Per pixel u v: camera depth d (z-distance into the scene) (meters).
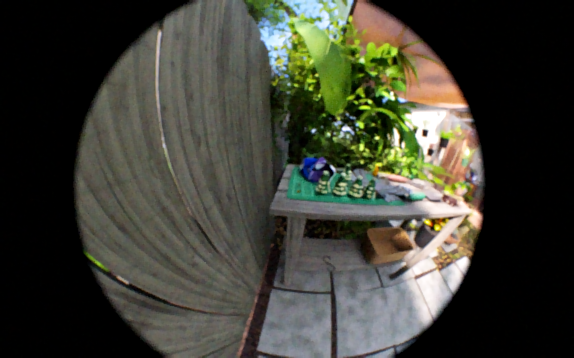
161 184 0.100
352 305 0.377
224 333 0.158
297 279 0.602
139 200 0.070
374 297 0.371
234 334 0.203
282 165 2.475
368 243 0.463
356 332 0.224
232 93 0.214
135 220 0.062
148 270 0.063
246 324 0.320
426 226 0.516
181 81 0.086
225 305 0.208
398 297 0.293
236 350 0.174
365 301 0.371
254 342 0.244
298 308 0.426
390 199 0.217
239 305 0.289
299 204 0.234
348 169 0.304
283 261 0.514
